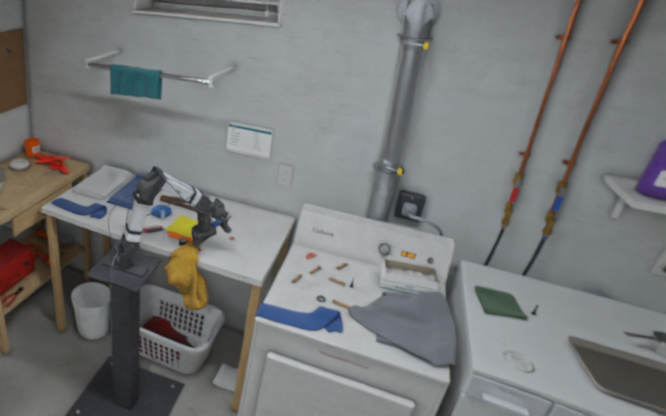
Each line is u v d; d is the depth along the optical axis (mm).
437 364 1406
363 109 2052
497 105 1760
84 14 2649
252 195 2482
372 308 1647
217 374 2463
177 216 2388
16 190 2610
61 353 2622
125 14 2516
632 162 1590
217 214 1967
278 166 2354
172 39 2425
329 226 2064
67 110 2944
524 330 1482
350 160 2156
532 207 1801
